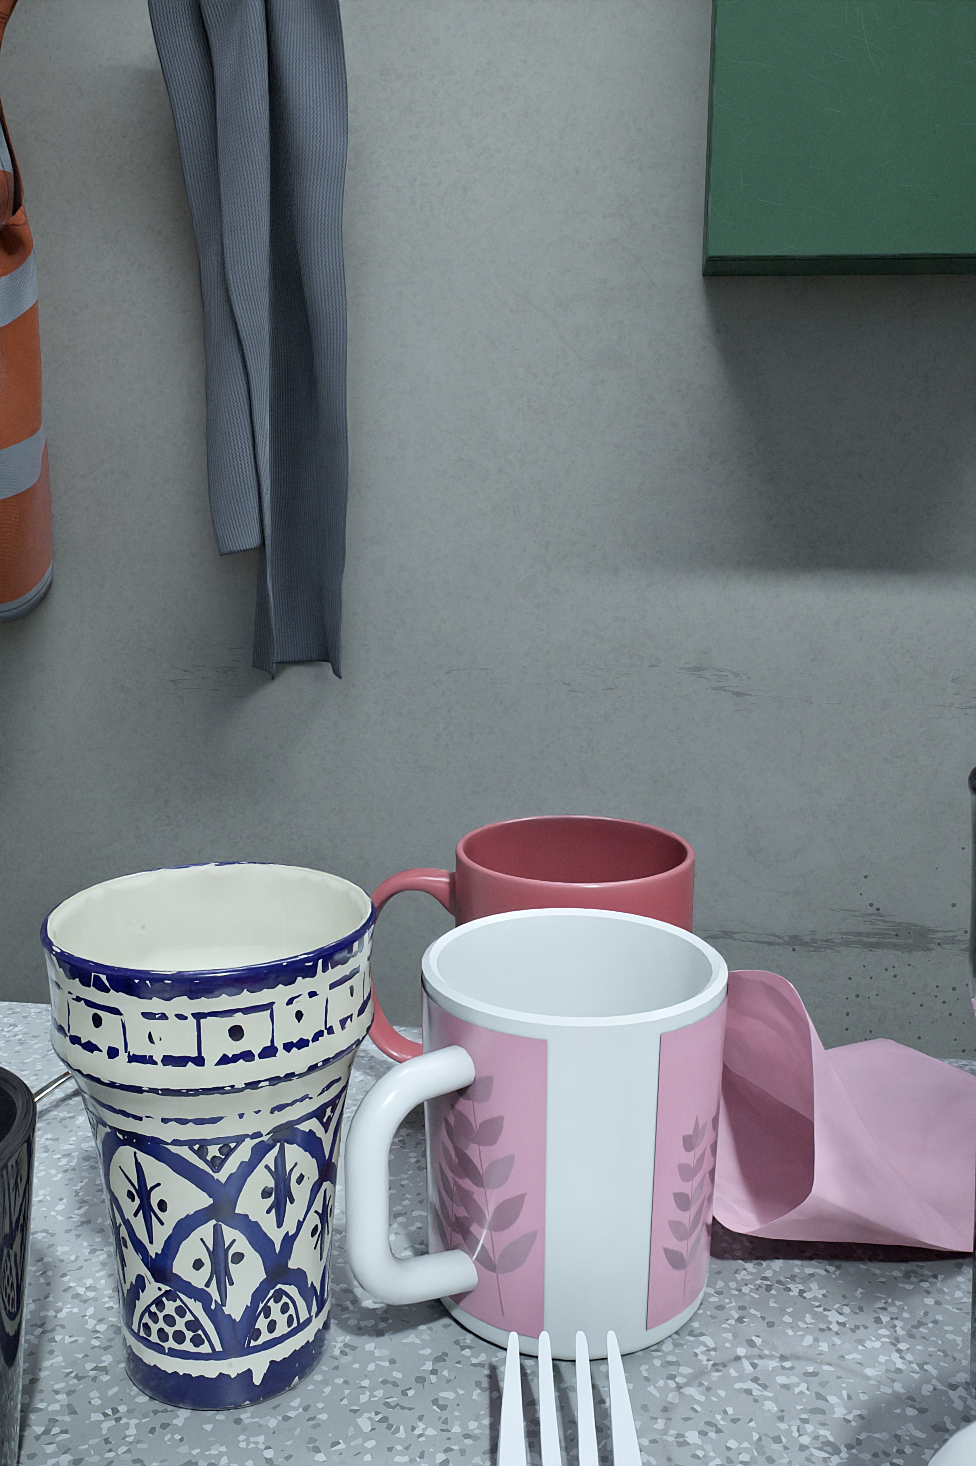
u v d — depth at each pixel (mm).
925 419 1462
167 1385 333
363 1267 329
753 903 1599
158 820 1673
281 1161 320
